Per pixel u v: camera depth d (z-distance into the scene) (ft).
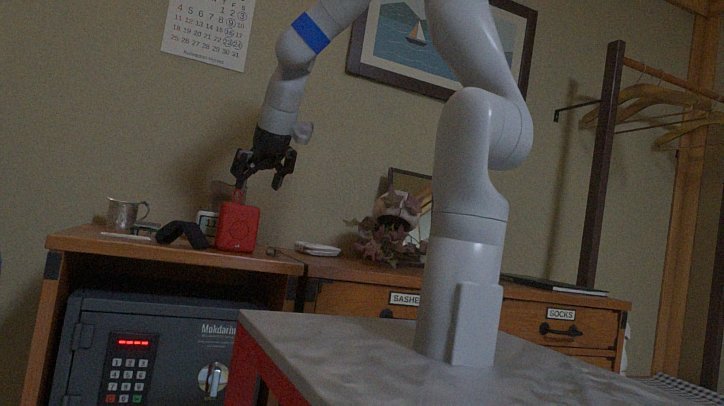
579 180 5.906
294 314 2.273
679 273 6.496
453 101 1.928
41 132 3.733
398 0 4.866
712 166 6.364
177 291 3.318
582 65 5.898
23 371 3.710
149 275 3.968
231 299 3.326
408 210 3.866
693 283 6.345
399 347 1.923
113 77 3.919
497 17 5.344
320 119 4.607
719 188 6.238
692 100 4.627
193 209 4.173
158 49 4.047
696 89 5.555
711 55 6.575
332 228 4.671
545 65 5.672
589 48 5.938
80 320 2.697
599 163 4.984
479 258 1.816
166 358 2.872
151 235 3.499
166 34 4.056
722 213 5.885
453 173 1.872
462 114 1.867
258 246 4.091
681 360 6.327
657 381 5.957
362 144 4.780
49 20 3.742
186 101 4.138
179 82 4.114
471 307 1.798
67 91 3.796
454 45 2.166
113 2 3.911
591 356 4.119
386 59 4.824
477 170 1.804
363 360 1.648
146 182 4.026
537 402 1.471
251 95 4.351
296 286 3.082
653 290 6.451
